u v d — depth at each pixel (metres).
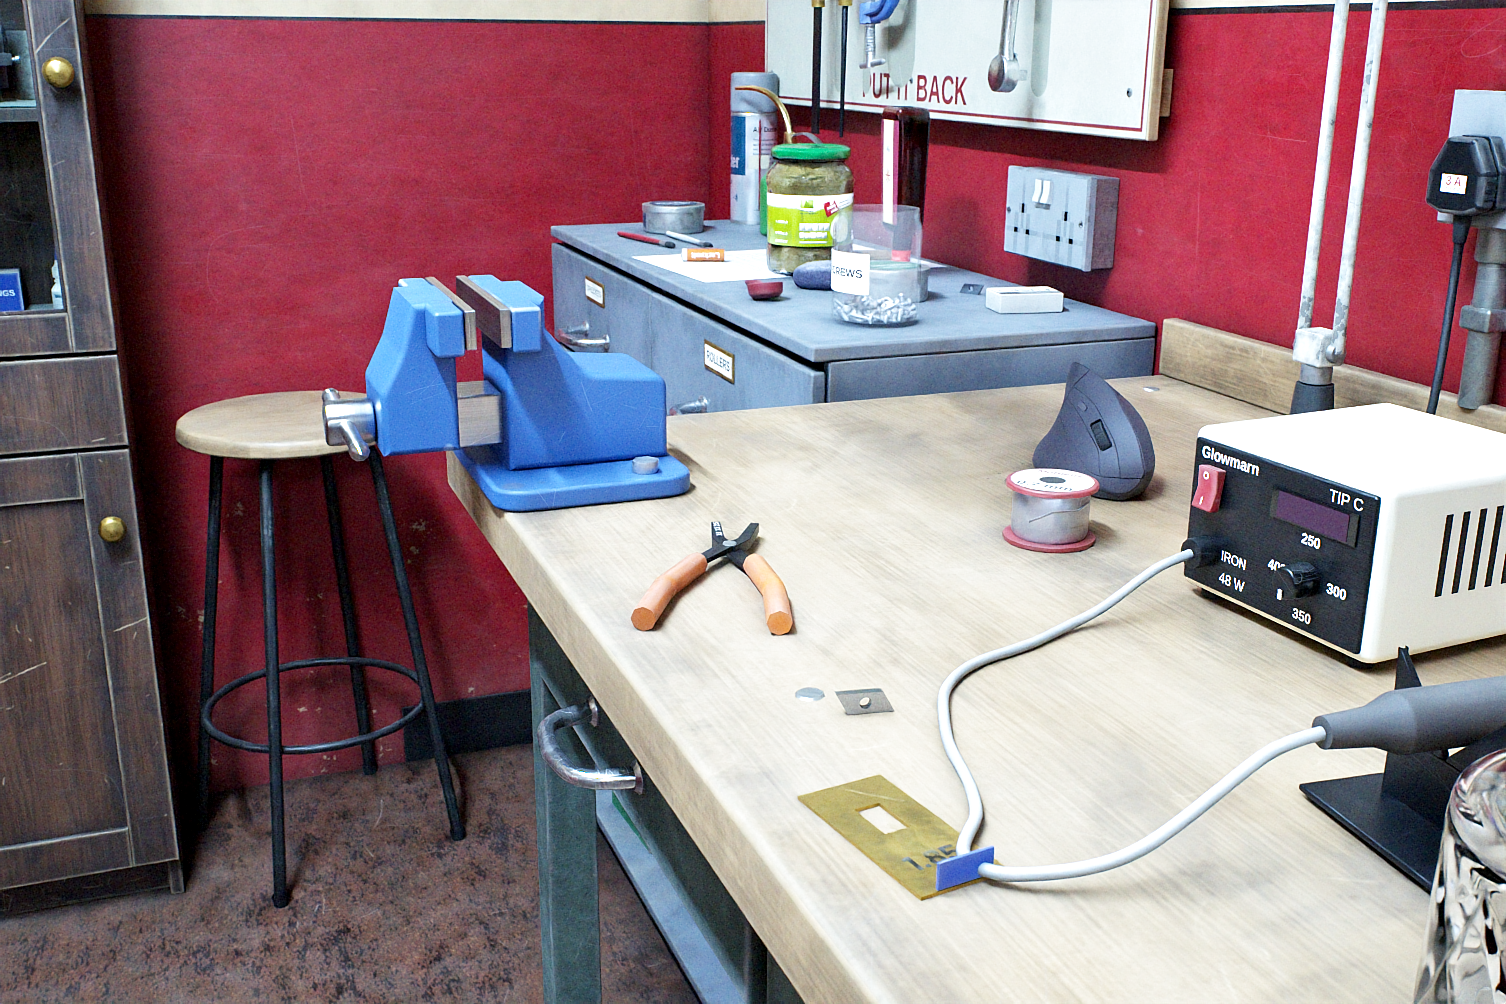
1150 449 0.956
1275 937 0.491
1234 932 0.494
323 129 2.194
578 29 2.288
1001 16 1.495
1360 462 0.707
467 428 0.962
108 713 2.007
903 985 0.465
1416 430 0.767
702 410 1.504
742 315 1.383
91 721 2.002
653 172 2.394
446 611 2.474
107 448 1.919
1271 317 1.218
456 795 2.411
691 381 1.539
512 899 2.120
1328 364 1.051
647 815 0.858
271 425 2.039
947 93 1.613
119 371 1.886
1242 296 1.248
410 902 2.110
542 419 0.960
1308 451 0.725
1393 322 1.096
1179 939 0.490
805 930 0.508
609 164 2.364
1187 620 0.762
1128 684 0.685
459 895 2.129
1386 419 0.789
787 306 1.424
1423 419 0.789
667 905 1.974
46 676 1.964
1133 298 1.390
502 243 2.337
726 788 0.587
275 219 2.205
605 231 1.977
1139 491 0.959
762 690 0.676
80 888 2.098
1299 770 0.605
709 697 0.668
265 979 1.935
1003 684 0.684
